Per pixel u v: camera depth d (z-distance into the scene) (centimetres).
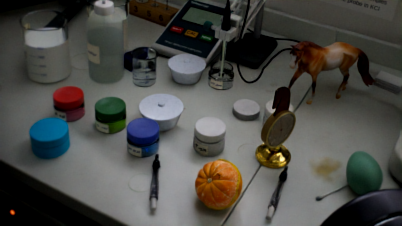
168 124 82.9
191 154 79.5
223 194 66.4
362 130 91.0
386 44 113.2
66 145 75.9
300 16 123.9
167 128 83.7
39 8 122.9
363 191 72.4
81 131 81.3
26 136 78.3
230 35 92.7
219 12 115.5
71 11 114.8
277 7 125.7
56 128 75.6
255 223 67.8
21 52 102.2
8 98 87.0
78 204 67.9
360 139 88.4
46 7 123.9
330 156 83.1
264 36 118.8
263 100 96.5
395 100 102.0
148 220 66.0
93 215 67.4
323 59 92.3
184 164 77.2
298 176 77.6
